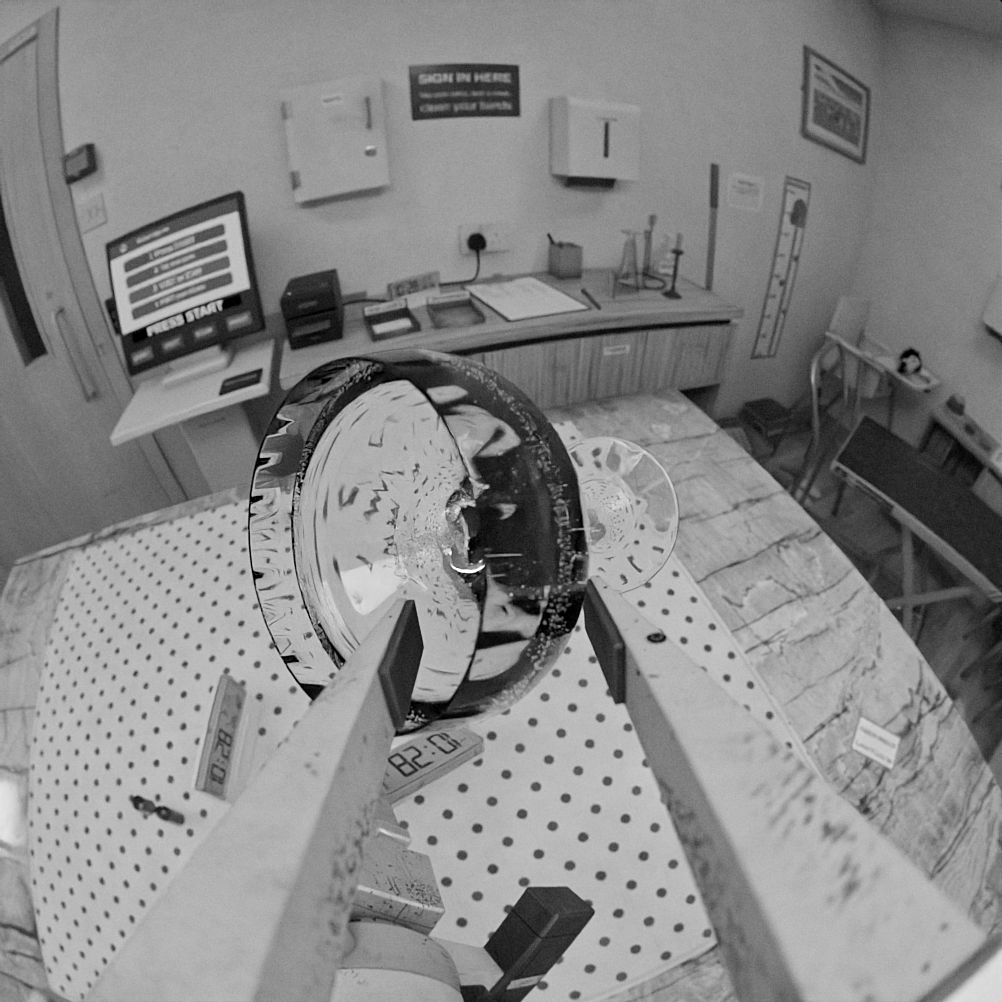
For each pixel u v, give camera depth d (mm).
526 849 371
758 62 869
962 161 754
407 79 792
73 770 364
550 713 483
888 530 1684
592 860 358
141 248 727
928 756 350
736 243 1413
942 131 756
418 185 1016
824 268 1605
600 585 100
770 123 1062
